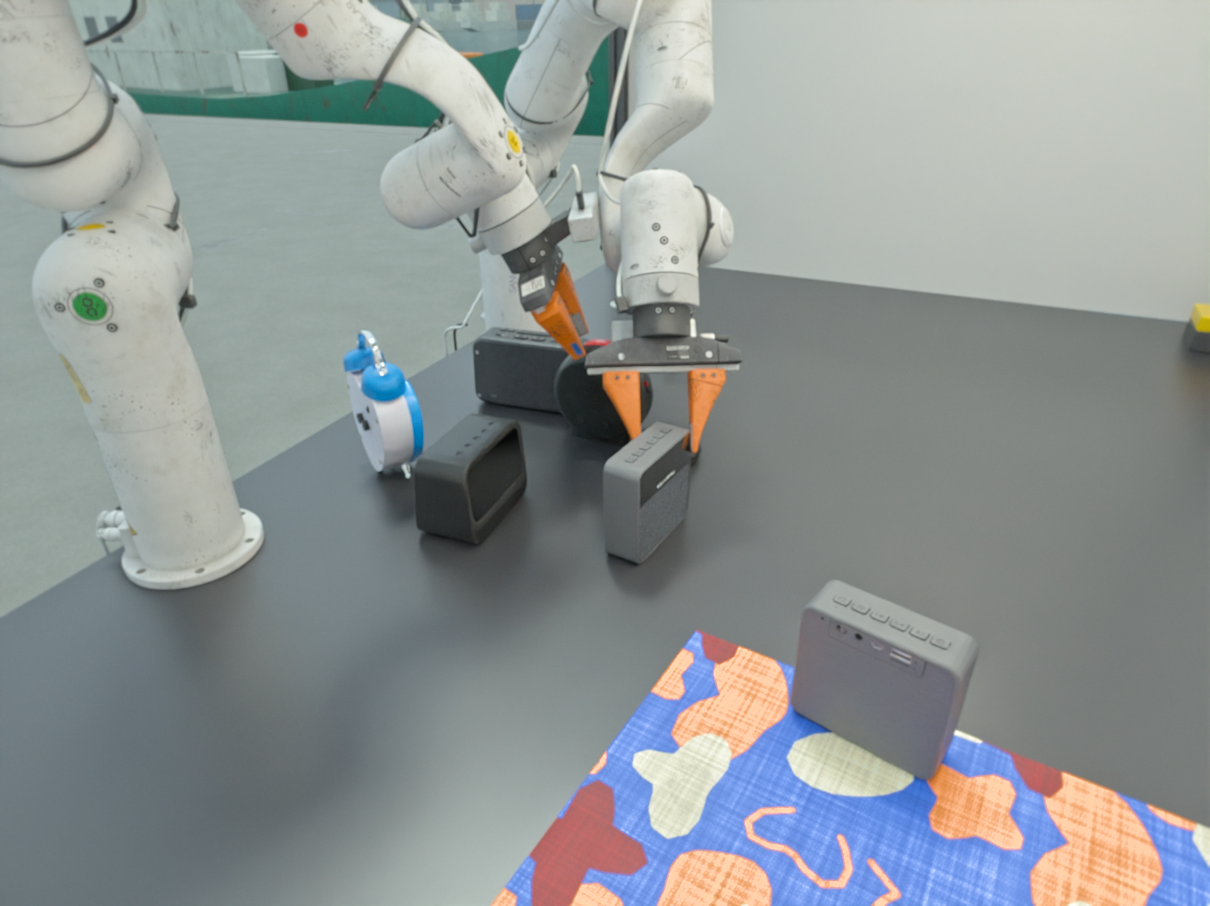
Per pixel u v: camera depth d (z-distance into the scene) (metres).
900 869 0.475
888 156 1.372
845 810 0.510
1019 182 1.303
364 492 0.865
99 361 0.625
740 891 0.464
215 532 0.736
